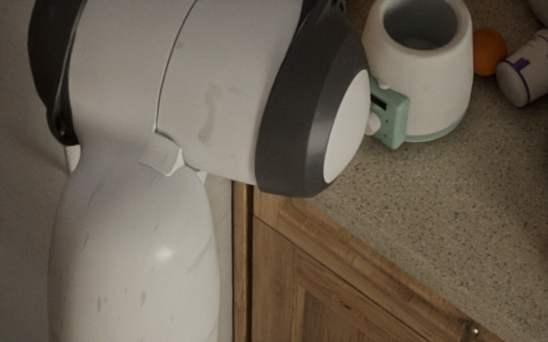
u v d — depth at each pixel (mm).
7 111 1769
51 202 1842
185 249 886
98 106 904
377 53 1605
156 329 904
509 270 1579
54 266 911
